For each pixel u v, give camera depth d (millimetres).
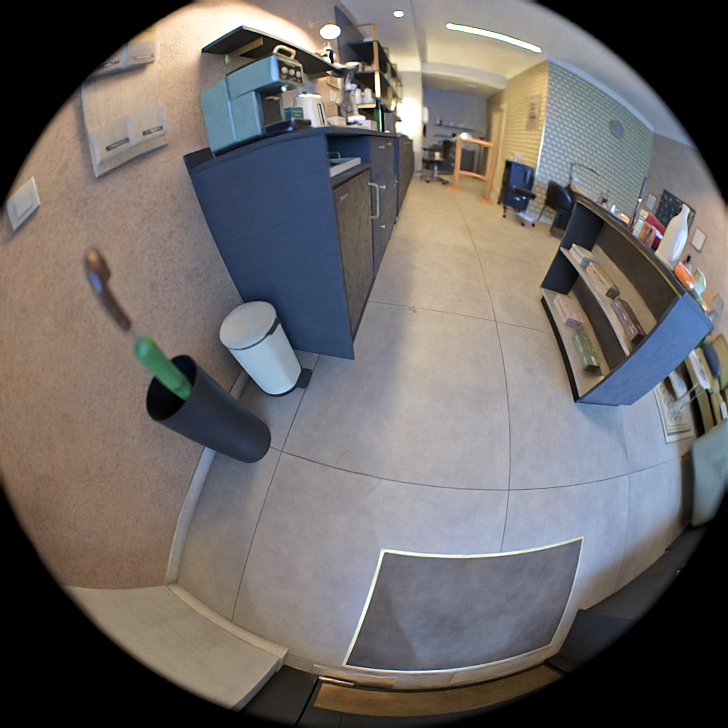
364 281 999
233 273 744
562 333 946
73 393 203
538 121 1335
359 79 1078
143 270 391
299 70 253
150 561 275
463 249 1670
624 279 584
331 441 805
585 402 768
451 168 4634
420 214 2206
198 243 564
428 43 963
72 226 129
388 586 451
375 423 844
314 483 705
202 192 469
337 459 761
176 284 523
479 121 3404
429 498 652
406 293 1311
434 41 872
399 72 2008
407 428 824
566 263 992
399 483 696
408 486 686
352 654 237
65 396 176
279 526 596
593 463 585
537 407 814
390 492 677
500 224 2144
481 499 622
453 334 1100
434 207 2400
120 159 165
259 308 704
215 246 643
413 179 3701
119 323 182
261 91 267
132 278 361
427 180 3433
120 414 352
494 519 564
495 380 922
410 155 2540
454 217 2179
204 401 454
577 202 677
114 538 186
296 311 848
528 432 752
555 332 1060
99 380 289
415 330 1127
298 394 935
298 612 370
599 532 361
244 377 945
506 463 690
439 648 227
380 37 797
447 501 637
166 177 341
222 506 621
